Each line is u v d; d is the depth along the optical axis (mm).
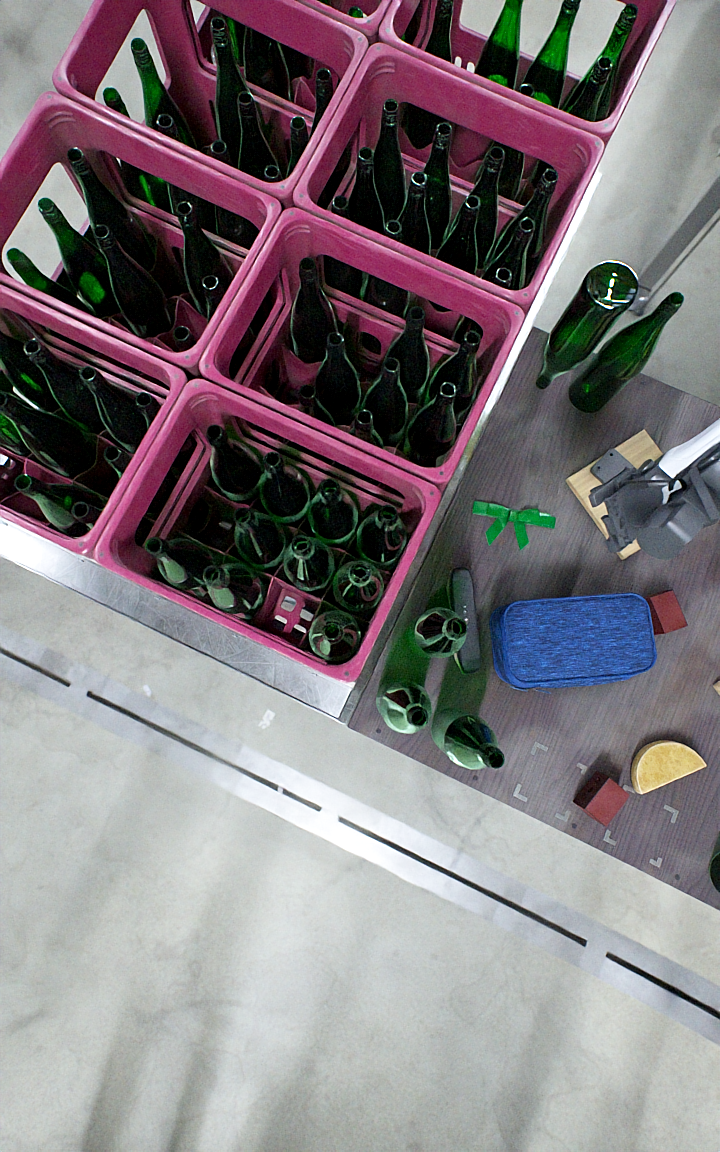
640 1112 1538
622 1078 1548
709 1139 1534
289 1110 1522
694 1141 1532
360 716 1052
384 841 1657
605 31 2058
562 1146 1523
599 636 976
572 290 1908
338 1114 1522
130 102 1985
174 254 1066
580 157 855
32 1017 1545
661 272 1742
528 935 1595
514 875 1619
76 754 1649
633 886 1620
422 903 1603
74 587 1087
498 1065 1546
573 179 888
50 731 1658
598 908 1610
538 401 1155
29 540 1099
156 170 863
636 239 1940
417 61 849
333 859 1617
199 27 1051
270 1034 1547
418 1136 1519
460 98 863
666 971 1589
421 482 750
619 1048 1558
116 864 1605
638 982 1583
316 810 1641
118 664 1691
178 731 1664
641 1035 1564
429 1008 1563
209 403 802
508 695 1063
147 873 1603
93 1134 1509
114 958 1568
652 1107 1541
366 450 759
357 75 844
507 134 880
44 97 828
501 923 1599
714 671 1076
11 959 1565
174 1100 1521
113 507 738
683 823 1033
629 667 971
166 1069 1531
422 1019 1558
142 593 1087
